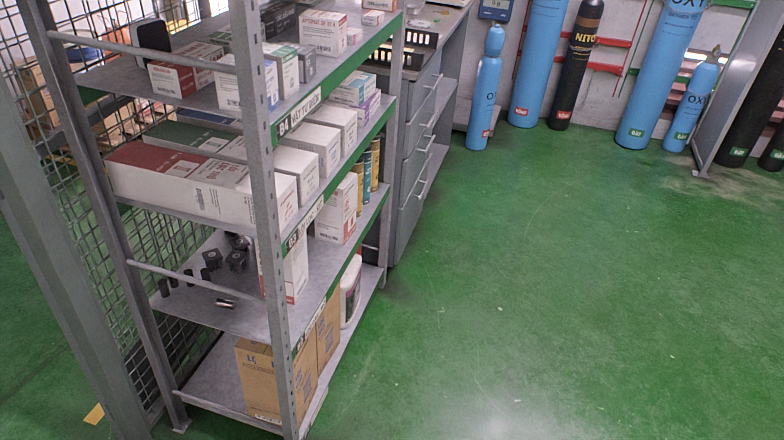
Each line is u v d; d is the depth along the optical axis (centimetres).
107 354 130.4
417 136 203.5
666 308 228.0
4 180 95.5
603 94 357.5
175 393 156.6
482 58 300.5
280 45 97.7
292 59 96.5
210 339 185.9
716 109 324.7
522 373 195.1
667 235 271.8
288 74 96.7
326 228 160.4
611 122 367.0
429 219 270.0
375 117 157.3
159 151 115.2
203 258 148.0
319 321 158.8
